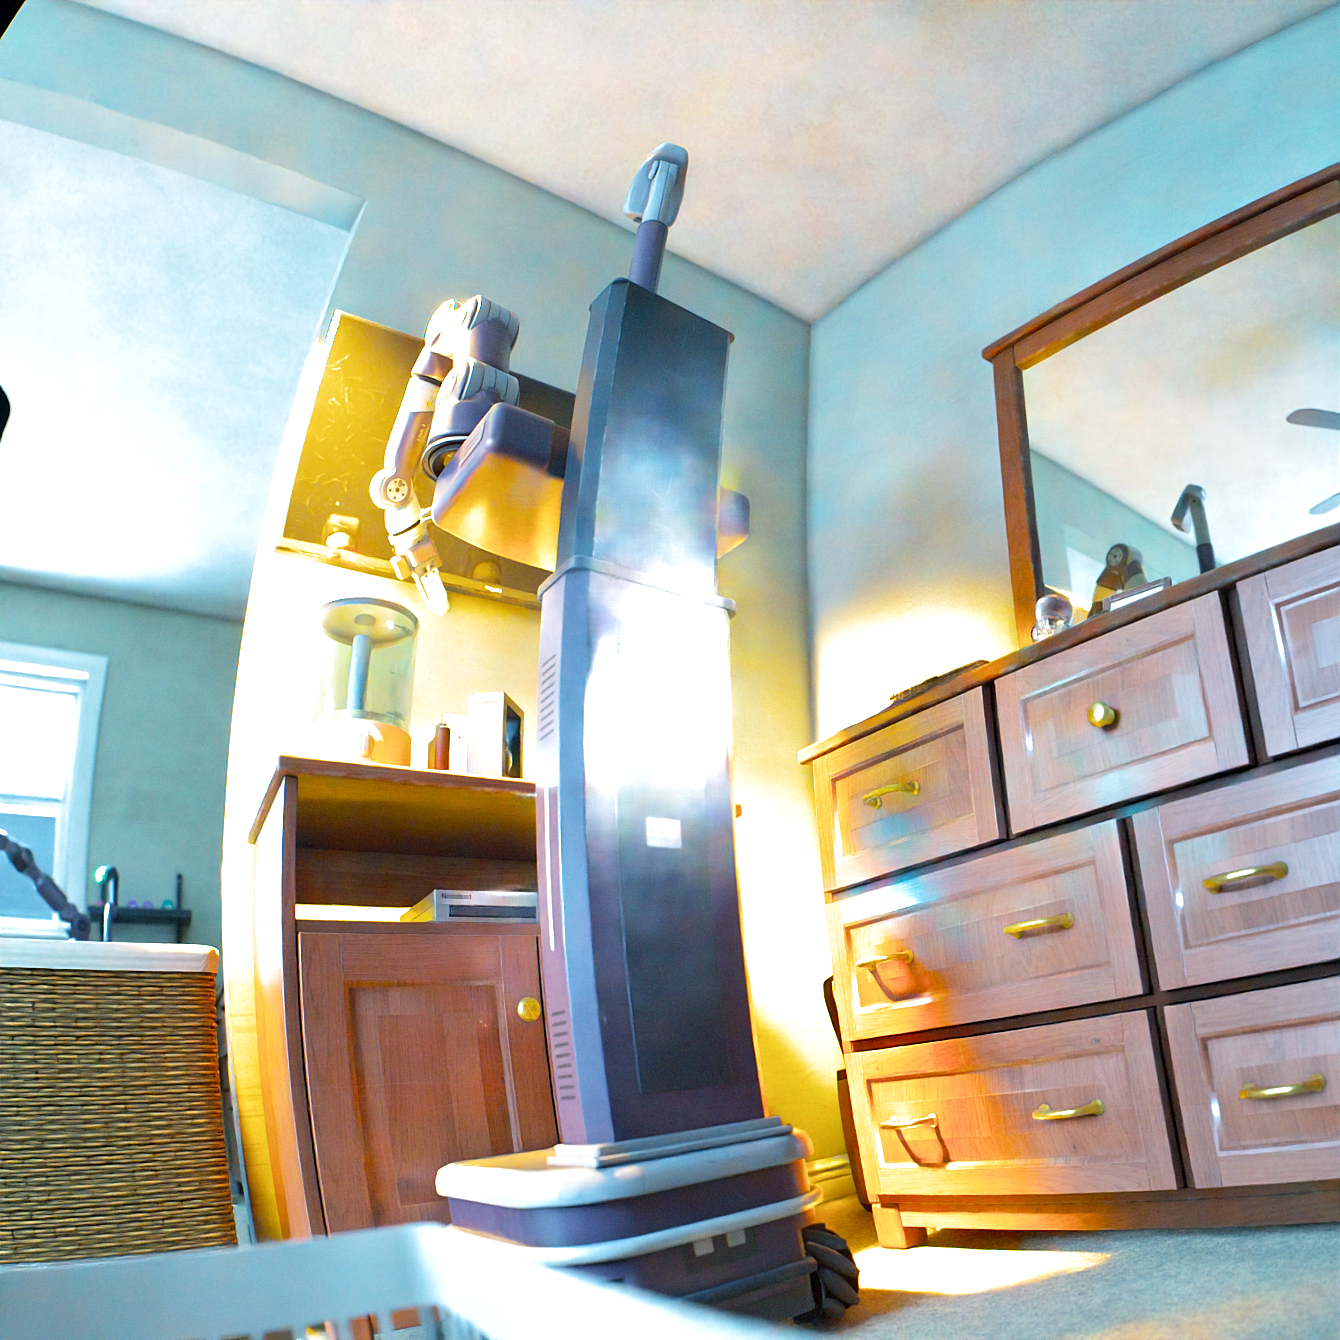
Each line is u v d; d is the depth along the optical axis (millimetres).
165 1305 270
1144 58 1824
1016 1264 1249
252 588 1099
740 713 2082
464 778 1079
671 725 984
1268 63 1803
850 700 2222
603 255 1815
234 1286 314
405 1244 422
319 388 1106
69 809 1923
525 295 1613
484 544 1042
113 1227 600
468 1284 385
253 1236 922
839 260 2261
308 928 850
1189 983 1167
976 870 1336
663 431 1037
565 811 855
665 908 933
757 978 1979
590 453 941
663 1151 849
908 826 1415
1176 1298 1004
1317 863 1102
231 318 1444
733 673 2082
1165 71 1875
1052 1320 975
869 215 2129
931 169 2031
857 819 1464
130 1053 686
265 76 913
